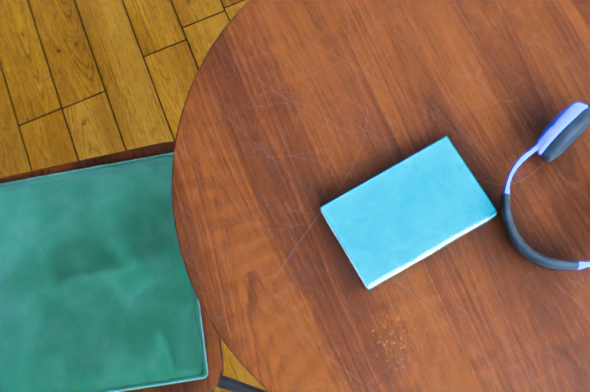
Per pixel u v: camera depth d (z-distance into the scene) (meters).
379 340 0.905
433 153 0.942
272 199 0.964
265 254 0.945
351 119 0.987
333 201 0.934
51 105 1.848
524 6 1.016
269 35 1.030
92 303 1.221
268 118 0.996
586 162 0.948
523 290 0.909
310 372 0.900
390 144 0.973
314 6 1.038
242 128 0.994
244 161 0.981
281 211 0.959
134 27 1.893
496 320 0.901
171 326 1.201
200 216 0.965
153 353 1.191
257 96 1.006
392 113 0.985
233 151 0.986
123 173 1.281
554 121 0.897
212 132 0.996
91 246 1.248
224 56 1.026
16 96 1.863
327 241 0.944
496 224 0.934
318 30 1.027
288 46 1.023
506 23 1.010
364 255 0.913
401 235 0.916
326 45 1.020
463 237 0.932
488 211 0.917
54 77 1.870
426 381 0.887
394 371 0.893
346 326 0.912
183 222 0.964
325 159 0.974
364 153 0.973
